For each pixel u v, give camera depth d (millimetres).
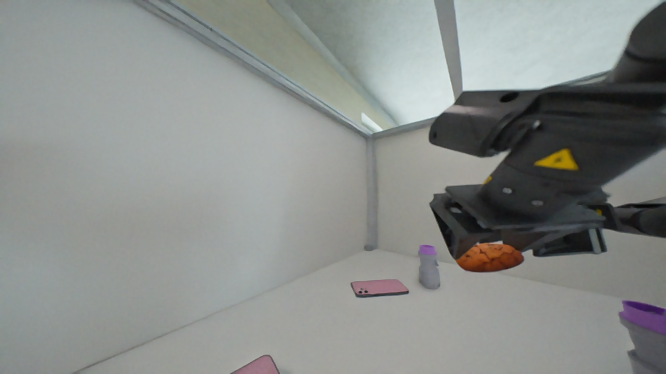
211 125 430
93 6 307
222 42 435
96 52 304
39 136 255
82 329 266
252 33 720
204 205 402
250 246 473
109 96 310
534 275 591
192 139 397
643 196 490
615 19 880
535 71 1232
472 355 295
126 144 320
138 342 307
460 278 596
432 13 863
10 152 238
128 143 322
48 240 252
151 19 364
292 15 863
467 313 408
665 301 446
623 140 94
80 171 279
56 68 272
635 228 254
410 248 853
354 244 863
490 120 139
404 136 973
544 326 368
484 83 1362
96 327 276
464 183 760
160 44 371
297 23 896
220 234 421
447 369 270
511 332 349
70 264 264
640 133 90
